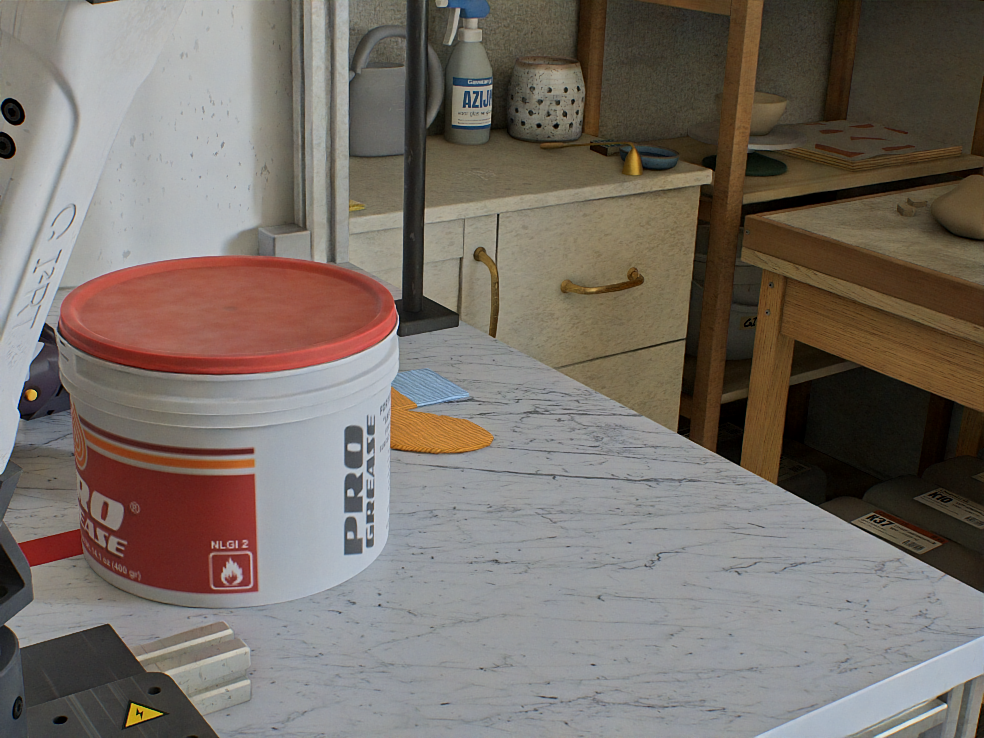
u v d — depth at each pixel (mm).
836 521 855
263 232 1304
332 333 729
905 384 2807
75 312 737
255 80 1276
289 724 636
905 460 2843
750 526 844
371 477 759
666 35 2487
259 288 797
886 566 803
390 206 1782
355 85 2026
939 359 1899
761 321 2151
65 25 357
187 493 704
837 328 2038
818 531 841
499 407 1008
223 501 706
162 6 393
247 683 647
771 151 2470
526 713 652
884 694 696
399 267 1809
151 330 722
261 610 729
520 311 1949
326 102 1281
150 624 712
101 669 609
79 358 707
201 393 684
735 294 2367
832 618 745
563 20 2338
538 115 2182
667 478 904
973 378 1860
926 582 787
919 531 2130
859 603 761
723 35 2571
